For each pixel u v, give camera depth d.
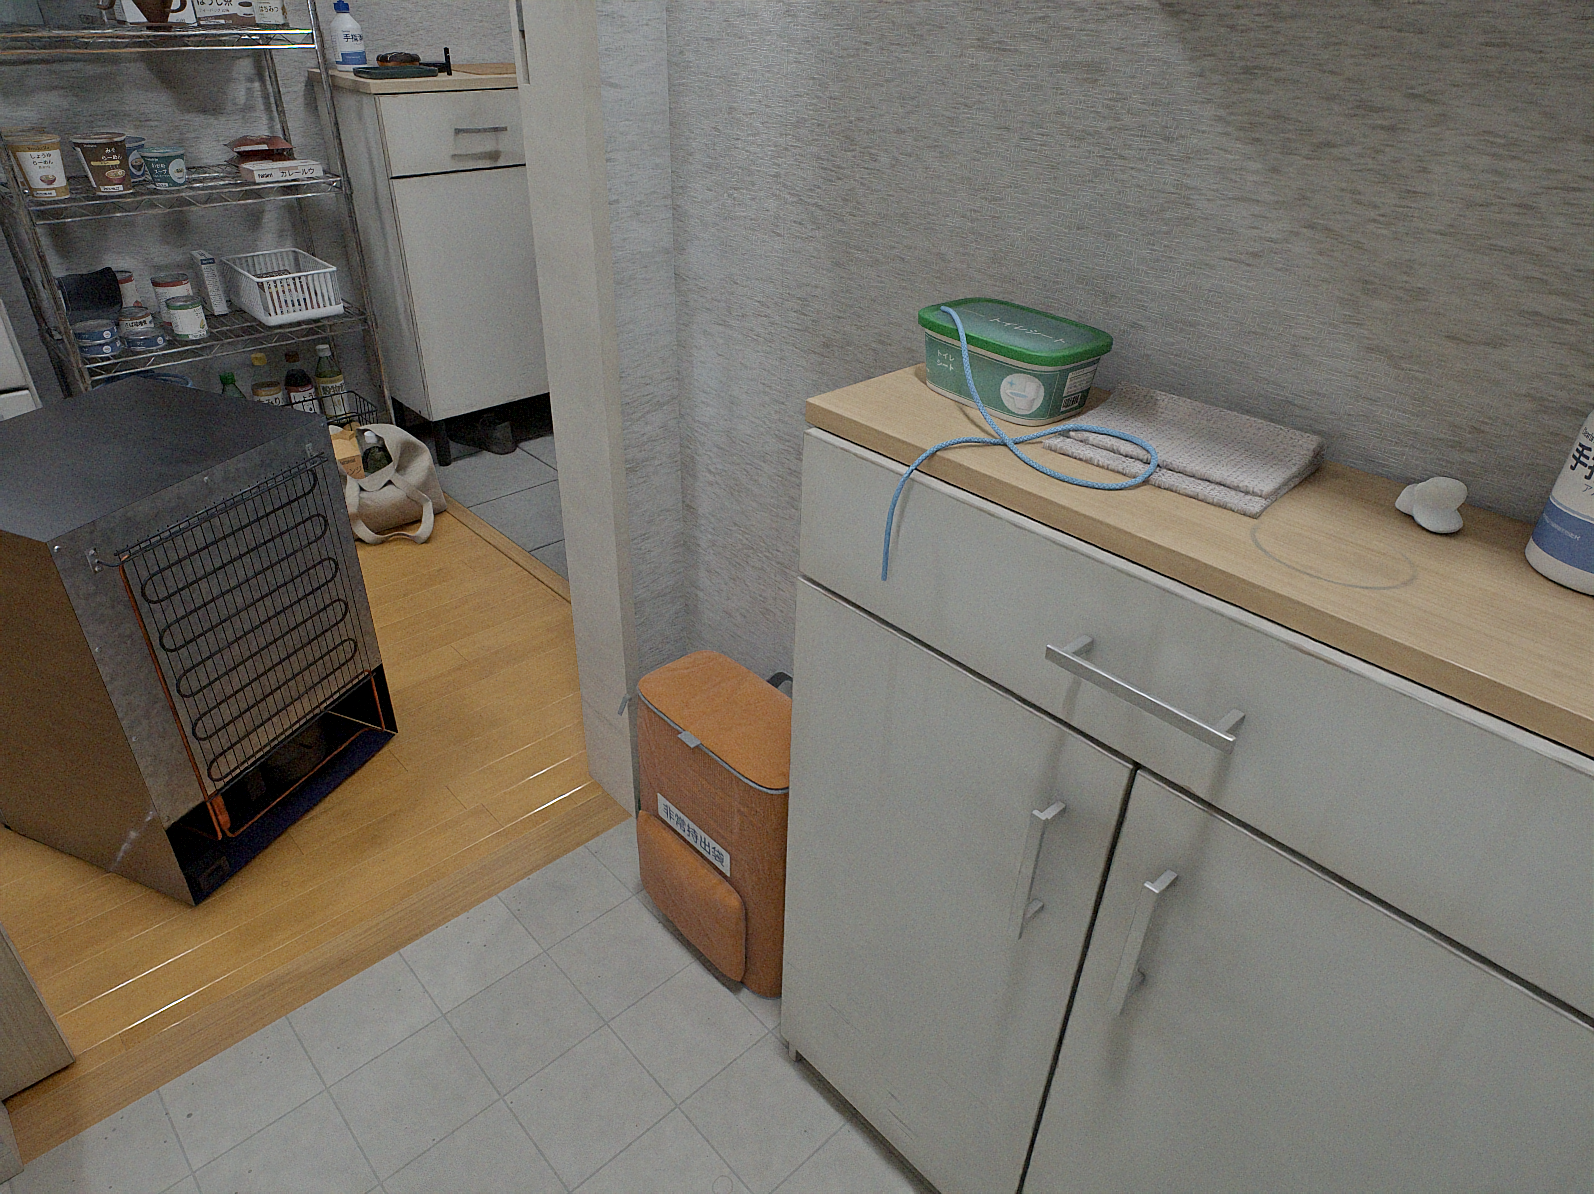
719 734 1.221
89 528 1.170
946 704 0.802
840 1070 1.149
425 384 2.583
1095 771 0.710
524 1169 1.149
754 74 1.044
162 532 1.221
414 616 2.118
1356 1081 0.638
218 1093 1.216
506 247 2.577
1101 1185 0.867
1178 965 0.715
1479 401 0.667
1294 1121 0.686
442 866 1.532
